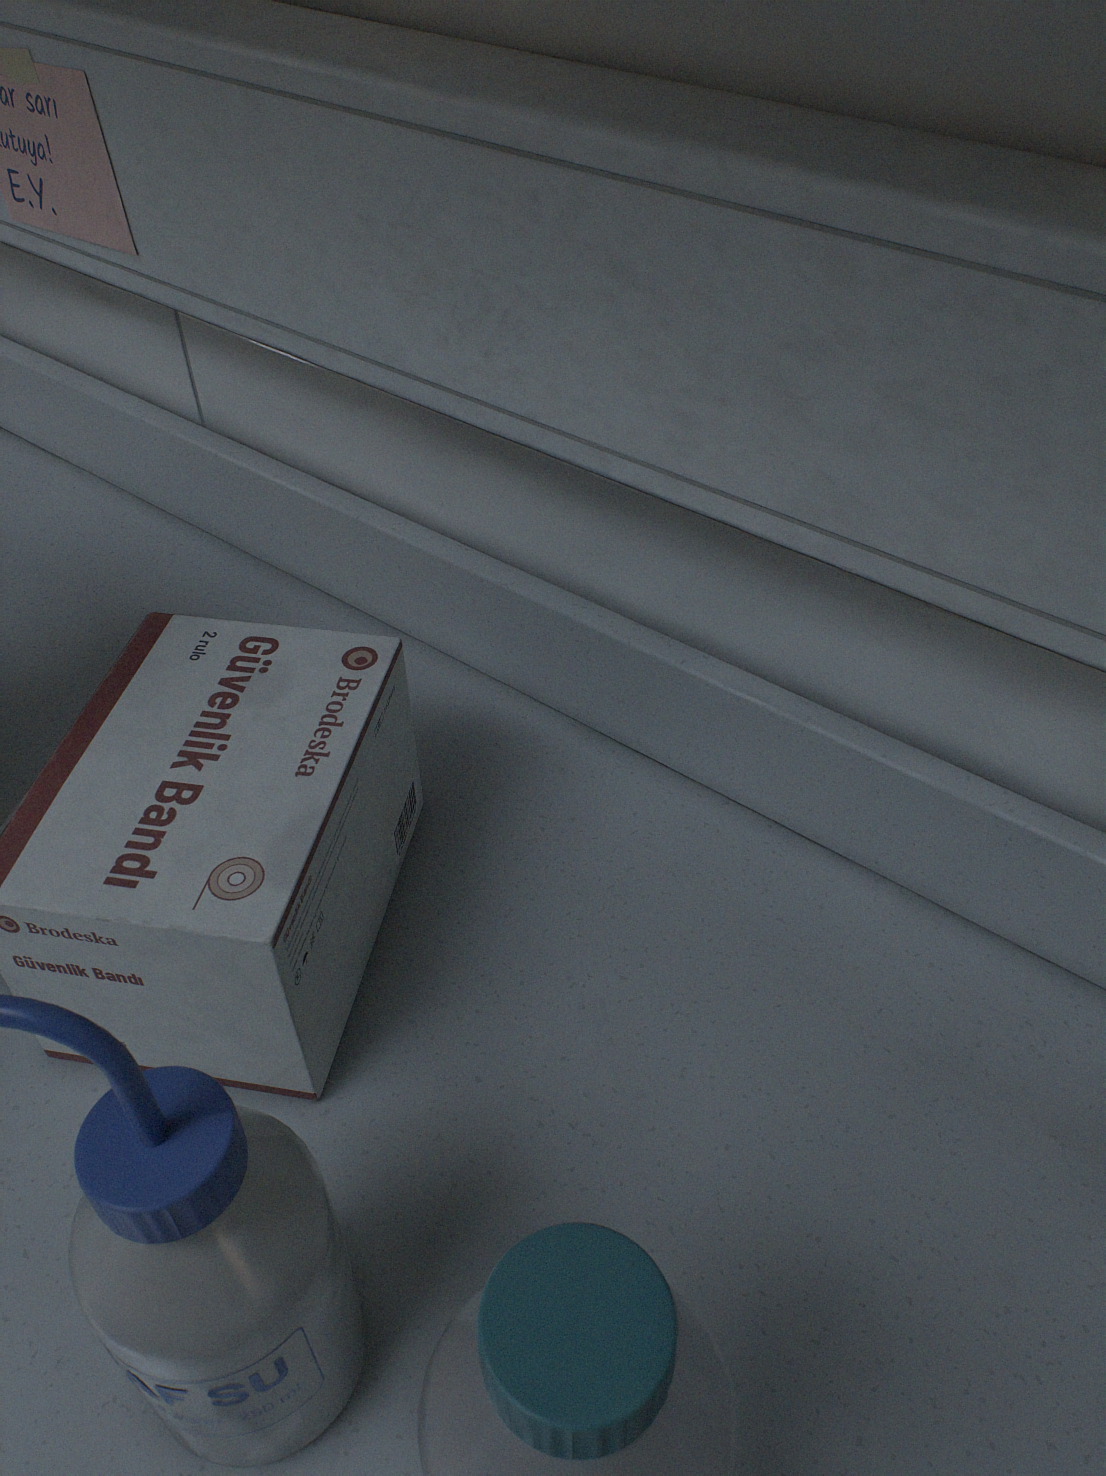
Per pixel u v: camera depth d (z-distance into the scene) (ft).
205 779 1.295
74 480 2.285
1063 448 0.968
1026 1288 1.179
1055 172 0.959
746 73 1.123
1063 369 0.932
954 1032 1.386
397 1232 1.232
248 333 1.557
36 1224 1.245
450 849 1.602
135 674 1.420
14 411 2.346
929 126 1.048
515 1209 1.246
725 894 1.538
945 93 1.025
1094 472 0.963
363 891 1.416
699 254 1.075
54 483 2.279
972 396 0.991
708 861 1.578
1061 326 0.915
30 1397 1.126
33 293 2.159
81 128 1.528
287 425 1.901
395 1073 1.363
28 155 1.635
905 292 0.976
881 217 0.954
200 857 1.215
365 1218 1.243
